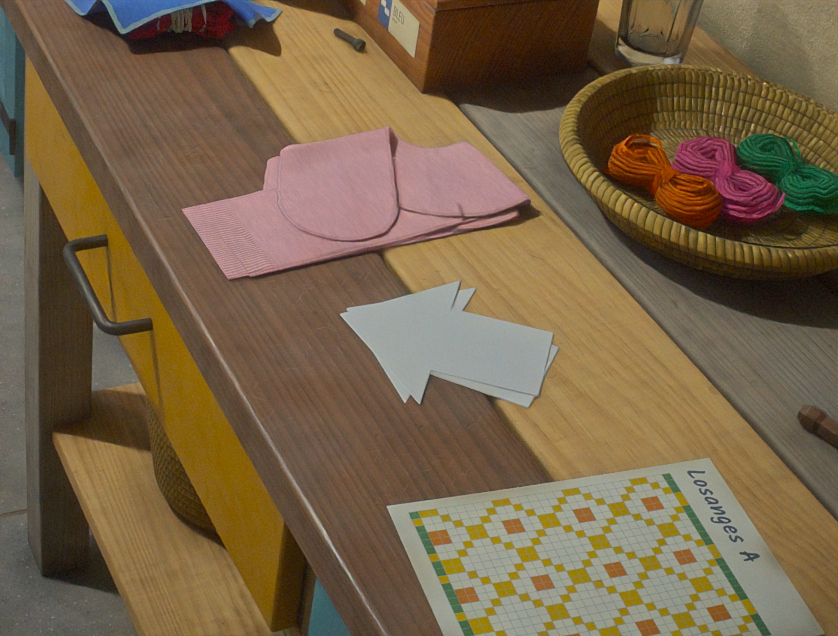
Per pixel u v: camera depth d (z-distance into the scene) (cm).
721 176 119.0
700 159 120.5
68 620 174.1
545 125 127.6
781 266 107.5
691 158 120.8
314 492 88.8
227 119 121.8
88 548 179.8
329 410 94.9
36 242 153.9
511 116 128.1
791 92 128.3
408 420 95.1
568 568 86.0
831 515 92.4
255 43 132.8
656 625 83.1
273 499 92.1
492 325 103.9
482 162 119.4
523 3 129.0
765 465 95.6
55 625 173.1
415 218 112.6
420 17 127.5
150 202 111.0
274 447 91.6
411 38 129.3
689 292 110.4
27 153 145.5
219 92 125.2
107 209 122.8
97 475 161.6
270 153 118.5
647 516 90.3
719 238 108.0
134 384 174.5
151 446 158.2
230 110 123.0
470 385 98.5
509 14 128.8
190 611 147.7
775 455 96.5
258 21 136.2
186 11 130.6
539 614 82.8
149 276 108.5
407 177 116.6
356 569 84.1
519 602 83.4
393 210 112.5
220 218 109.7
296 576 99.8
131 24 128.2
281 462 90.6
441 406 96.6
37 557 178.8
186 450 112.8
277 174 115.4
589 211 117.6
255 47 132.2
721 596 85.5
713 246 107.6
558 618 82.7
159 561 152.7
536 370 100.5
